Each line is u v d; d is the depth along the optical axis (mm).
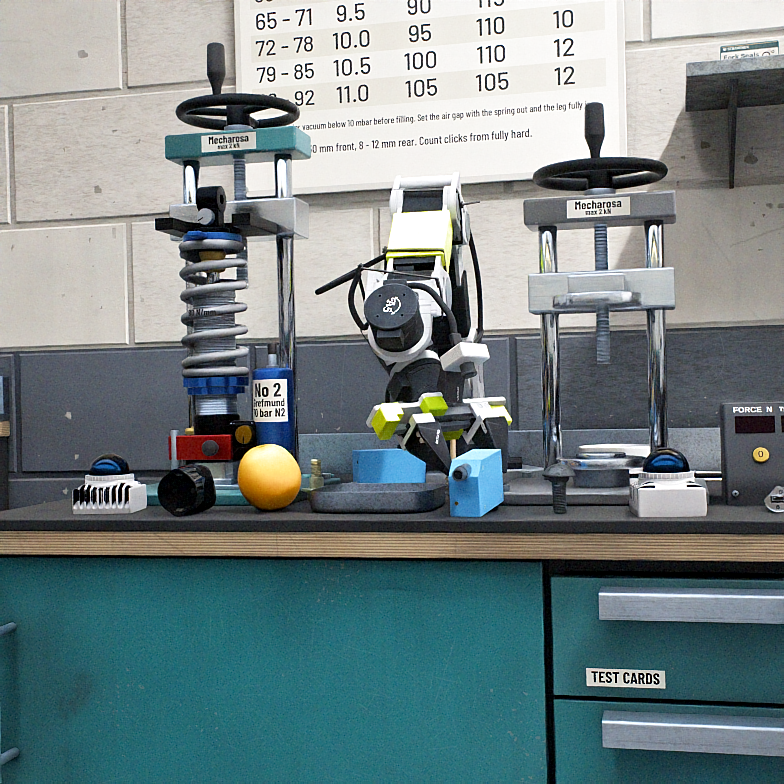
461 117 1734
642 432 1667
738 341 1658
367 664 1143
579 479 1273
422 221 1381
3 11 1921
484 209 1740
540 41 1707
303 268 1806
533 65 1709
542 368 1381
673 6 1676
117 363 1879
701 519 1064
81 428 1893
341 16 1776
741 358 1657
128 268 1877
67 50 1895
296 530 1142
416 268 1380
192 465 1240
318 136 1785
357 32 1770
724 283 1662
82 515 1237
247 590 1172
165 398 1860
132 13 1868
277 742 1165
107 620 1207
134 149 1870
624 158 1306
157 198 1861
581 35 1693
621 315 1696
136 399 1871
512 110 1717
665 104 1680
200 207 1381
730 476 1180
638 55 1688
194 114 1467
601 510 1161
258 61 1807
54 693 1221
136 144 1869
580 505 1211
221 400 1369
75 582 1215
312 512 1208
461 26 1733
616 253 1697
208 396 1368
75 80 1893
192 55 1846
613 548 1074
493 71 1723
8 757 1210
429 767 1130
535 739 1106
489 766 1116
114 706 1206
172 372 1857
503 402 1276
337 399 1795
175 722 1190
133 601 1200
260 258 1822
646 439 1666
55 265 1903
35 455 1912
